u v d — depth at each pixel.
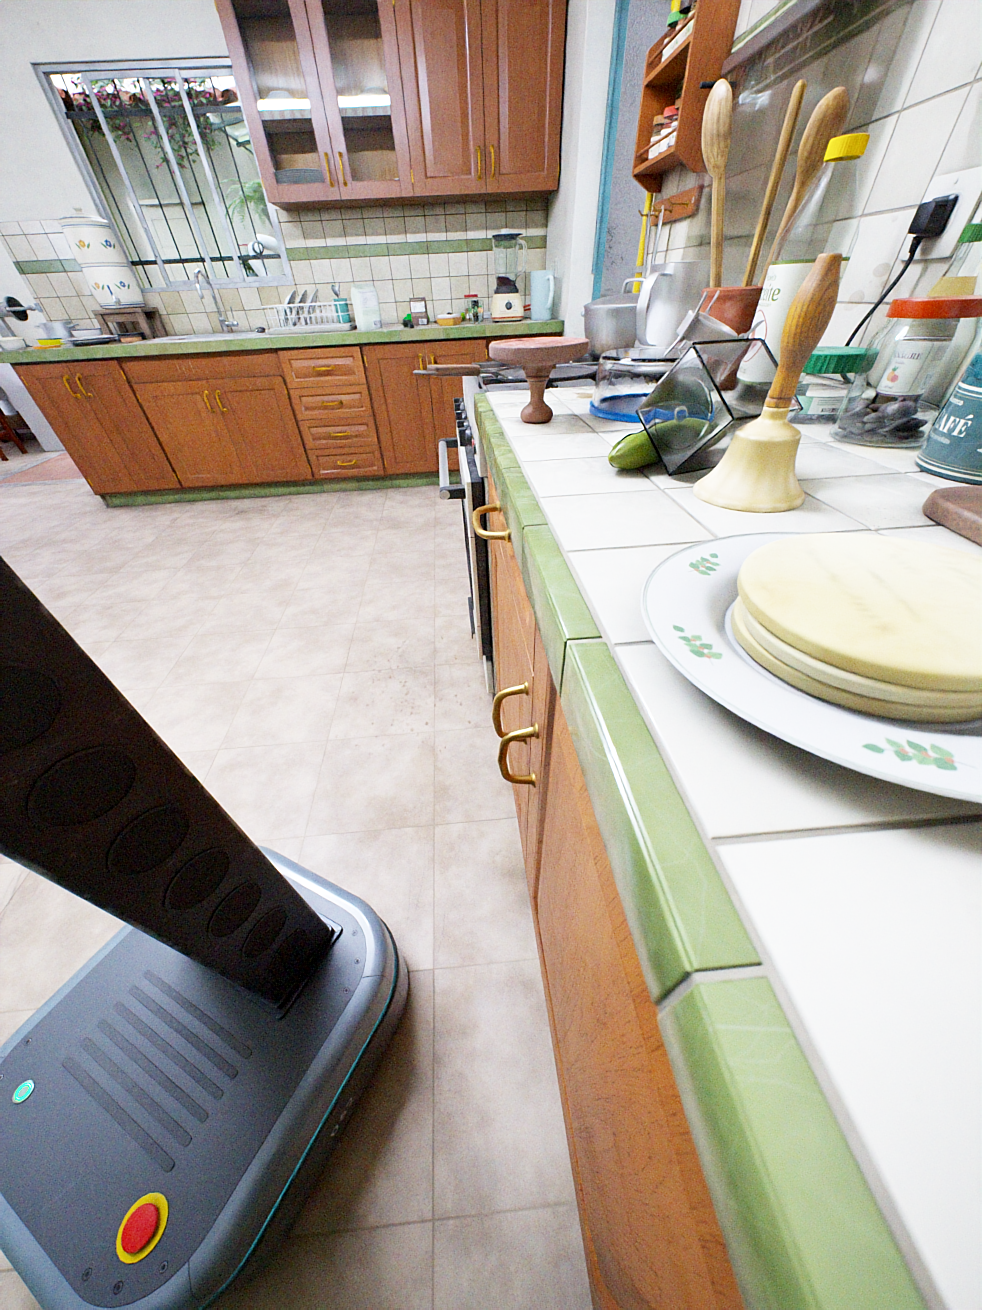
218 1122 0.538
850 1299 0.080
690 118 0.984
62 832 0.311
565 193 2.154
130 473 2.733
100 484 2.762
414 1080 0.735
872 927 0.126
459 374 0.827
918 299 0.399
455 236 2.537
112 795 0.334
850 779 0.163
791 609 0.188
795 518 0.337
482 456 0.894
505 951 0.873
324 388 2.509
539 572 0.294
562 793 0.396
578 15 1.775
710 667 0.187
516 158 2.139
